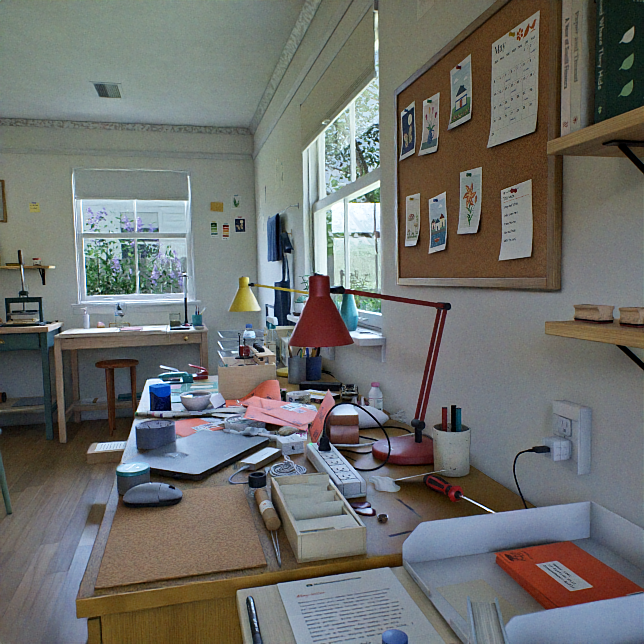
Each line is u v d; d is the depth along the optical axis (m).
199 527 1.027
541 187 1.095
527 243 1.142
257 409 1.735
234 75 3.761
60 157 4.791
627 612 0.669
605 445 0.971
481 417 1.374
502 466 1.290
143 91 4.045
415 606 0.773
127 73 3.687
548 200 1.066
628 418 0.918
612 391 0.950
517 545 0.921
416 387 1.751
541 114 1.087
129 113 4.574
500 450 1.296
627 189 0.902
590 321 0.809
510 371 1.244
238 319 5.236
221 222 5.138
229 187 5.132
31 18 2.891
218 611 0.880
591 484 1.008
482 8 1.300
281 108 3.687
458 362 1.478
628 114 0.684
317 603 0.784
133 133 4.911
